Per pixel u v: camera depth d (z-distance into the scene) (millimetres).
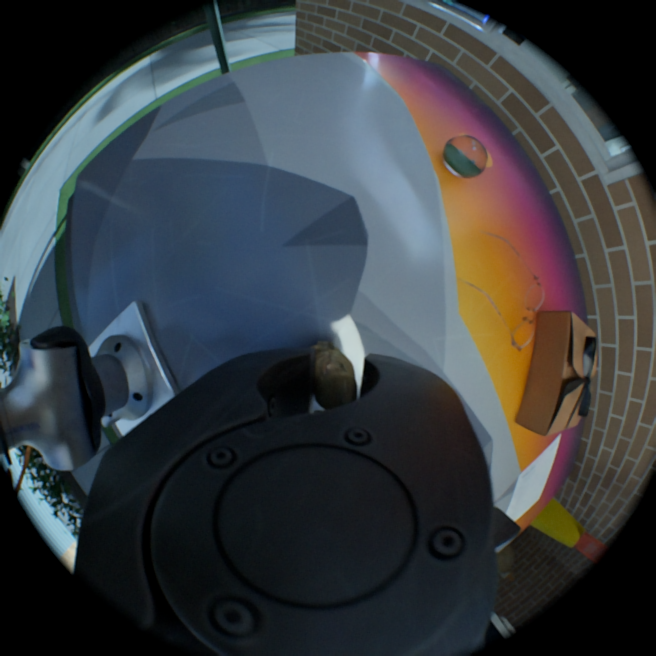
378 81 202
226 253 197
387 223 216
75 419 77
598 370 376
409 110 212
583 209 253
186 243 190
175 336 194
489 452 255
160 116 160
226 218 195
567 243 273
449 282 228
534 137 256
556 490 350
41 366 51
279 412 75
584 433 457
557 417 181
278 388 72
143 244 182
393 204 215
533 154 306
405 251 219
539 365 236
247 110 184
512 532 179
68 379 75
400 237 218
